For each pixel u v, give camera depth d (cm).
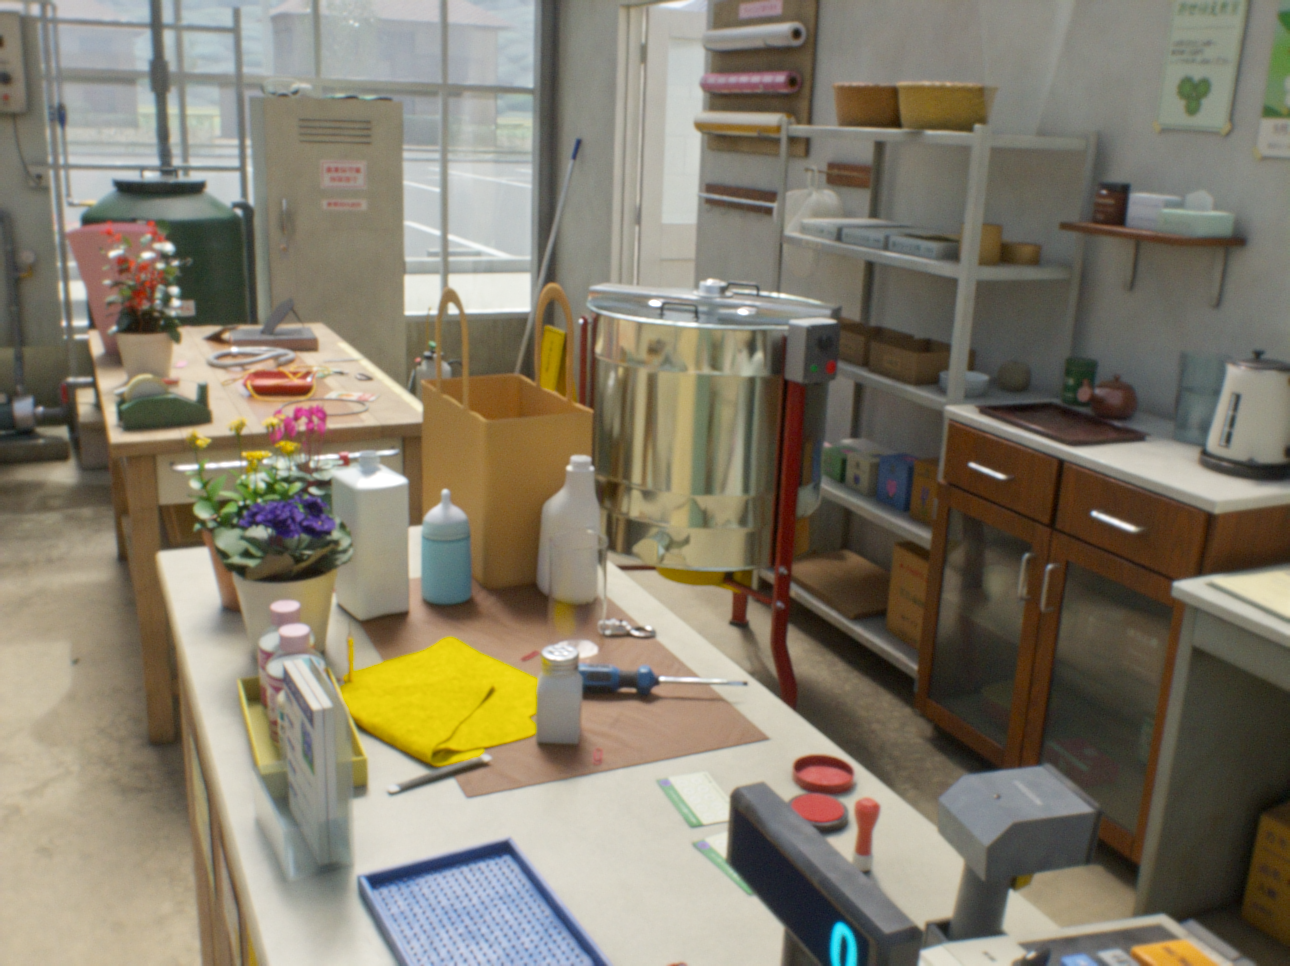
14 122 519.7
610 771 126.4
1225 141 275.4
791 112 431.3
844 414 420.9
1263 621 208.8
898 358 332.6
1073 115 315.8
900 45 376.6
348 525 158.9
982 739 297.0
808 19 416.9
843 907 55.5
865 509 345.9
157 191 511.2
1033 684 279.3
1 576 401.0
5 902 238.4
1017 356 342.2
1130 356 305.7
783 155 367.9
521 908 103.1
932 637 311.4
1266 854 242.5
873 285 393.2
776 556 314.6
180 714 315.6
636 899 105.8
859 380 343.3
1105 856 269.2
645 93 566.0
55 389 574.9
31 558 417.8
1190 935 81.0
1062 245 323.2
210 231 514.0
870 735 319.5
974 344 357.9
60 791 277.9
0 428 528.6
